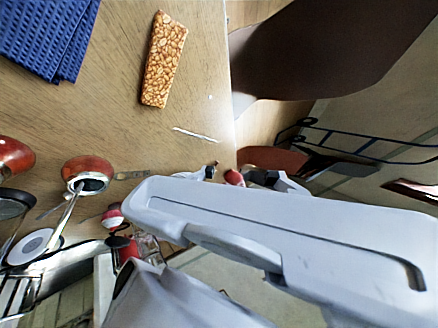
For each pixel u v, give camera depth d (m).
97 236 0.511
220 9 0.162
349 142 1.641
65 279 3.020
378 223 0.066
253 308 1.915
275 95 0.575
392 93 1.124
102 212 0.398
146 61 0.168
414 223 0.063
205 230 0.073
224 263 2.390
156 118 0.237
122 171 0.303
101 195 0.337
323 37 0.364
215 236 0.068
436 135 1.121
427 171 1.327
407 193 1.515
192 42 0.176
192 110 0.255
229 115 0.304
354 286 0.050
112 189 0.337
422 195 1.406
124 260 0.486
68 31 0.125
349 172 1.796
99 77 0.165
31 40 0.121
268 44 0.439
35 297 1.361
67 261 1.574
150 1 0.136
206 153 0.382
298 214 0.079
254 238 0.075
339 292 0.050
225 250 0.073
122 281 0.093
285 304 1.820
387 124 1.284
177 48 0.164
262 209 0.087
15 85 0.143
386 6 0.280
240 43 0.425
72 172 0.185
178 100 0.228
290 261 0.061
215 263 2.446
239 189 0.107
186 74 0.202
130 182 0.344
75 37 0.131
